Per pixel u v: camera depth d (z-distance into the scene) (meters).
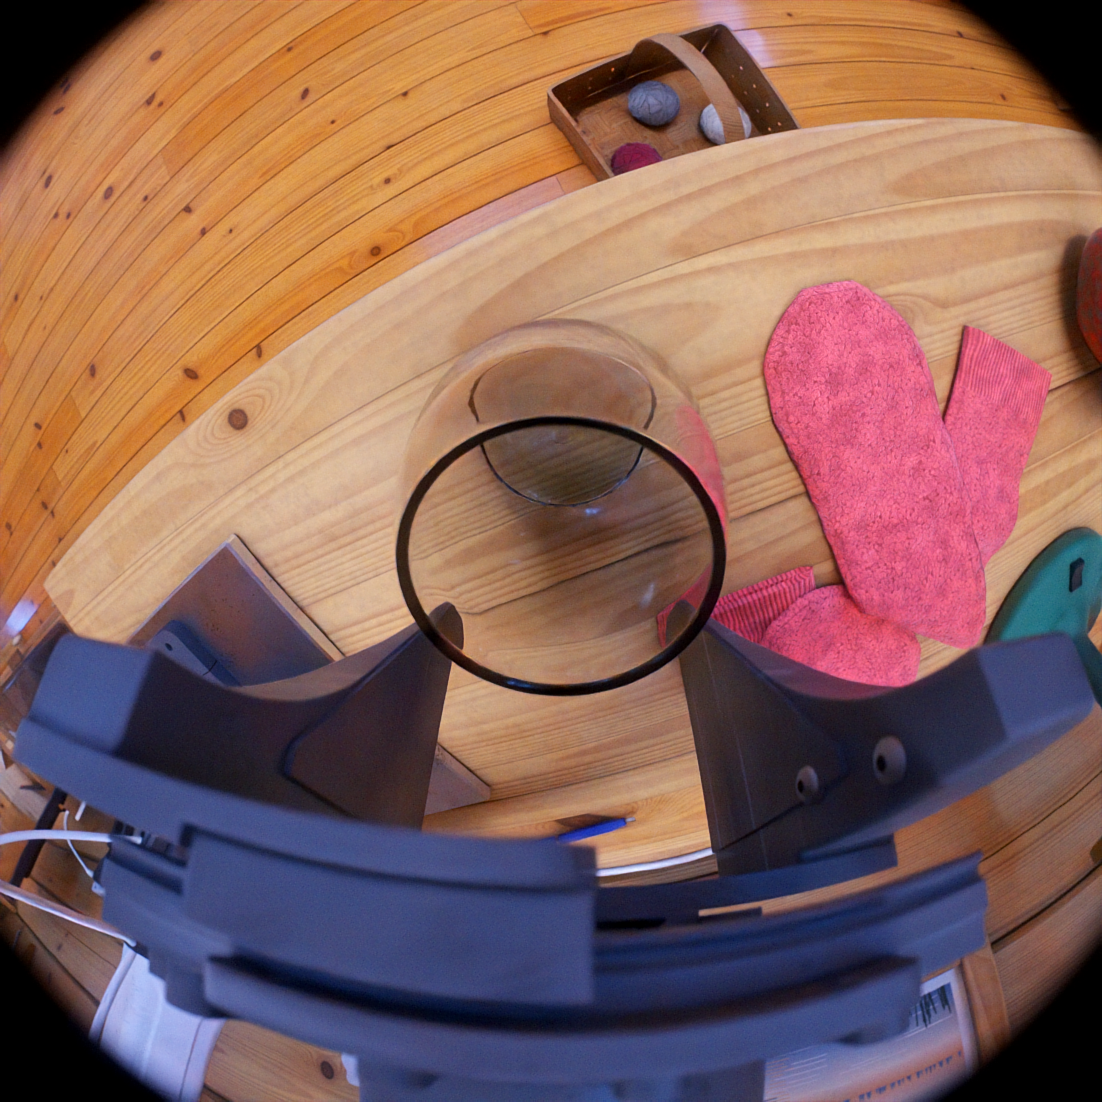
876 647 0.230
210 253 0.745
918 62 0.471
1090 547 0.193
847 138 0.128
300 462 0.202
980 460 0.182
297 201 0.712
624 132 0.660
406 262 0.787
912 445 0.182
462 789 0.298
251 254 0.757
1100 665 0.175
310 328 0.841
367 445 0.199
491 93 0.626
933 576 0.195
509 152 0.687
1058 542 0.205
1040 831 0.213
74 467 0.971
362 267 0.787
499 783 0.310
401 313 0.172
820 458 0.188
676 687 0.262
